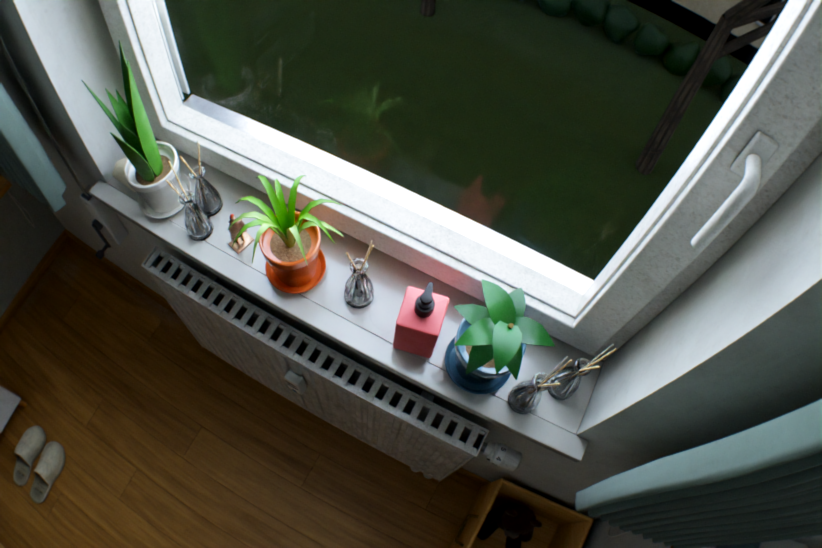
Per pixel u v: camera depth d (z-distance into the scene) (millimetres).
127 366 1865
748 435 453
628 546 1199
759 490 462
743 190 478
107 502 1612
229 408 1833
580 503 870
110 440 1723
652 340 821
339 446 1804
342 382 1147
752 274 547
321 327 1056
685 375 631
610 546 1303
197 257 1107
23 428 1689
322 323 1060
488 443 1122
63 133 1076
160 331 1945
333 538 1649
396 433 1279
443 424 1118
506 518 1521
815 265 406
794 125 435
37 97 985
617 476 748
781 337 476
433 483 1764
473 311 887
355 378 1228
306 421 1837
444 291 1111
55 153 1242
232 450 1763
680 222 633
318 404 1480
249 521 1650
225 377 1886
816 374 485
